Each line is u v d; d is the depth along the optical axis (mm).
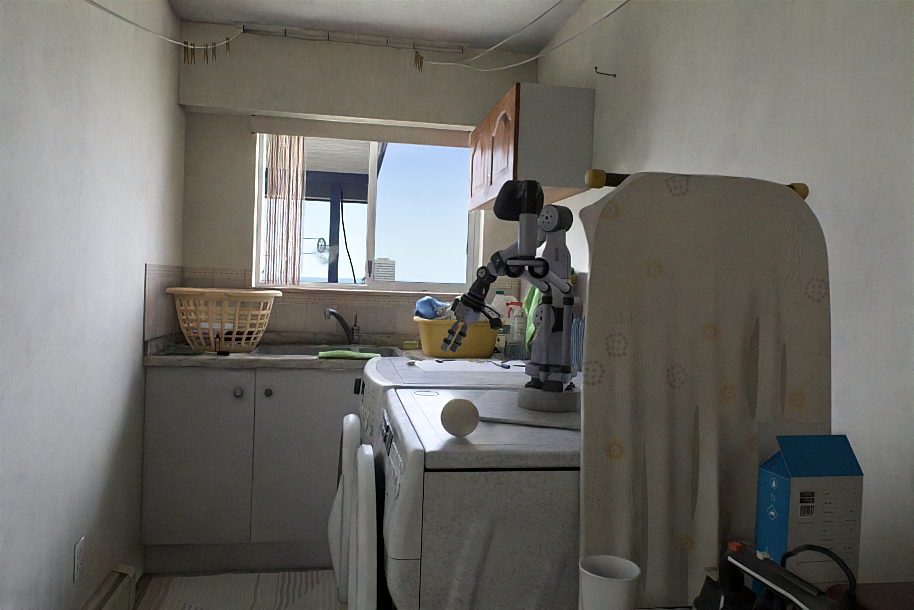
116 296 2386
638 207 1185
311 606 2591
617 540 1159
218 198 3365
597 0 2658
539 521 1213
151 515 2777
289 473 2864
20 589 1719
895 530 1171
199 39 3189
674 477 1181
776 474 1035
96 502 2252
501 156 2795
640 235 1184
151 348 2778
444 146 3485
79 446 2086
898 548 1164
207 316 3204
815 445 1046
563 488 1218
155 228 2857
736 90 1691
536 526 1212
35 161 1725
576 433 1357
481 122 3224
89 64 2065
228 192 3372
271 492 2854
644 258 1184
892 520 1178
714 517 1167
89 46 2060
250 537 2853
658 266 1187
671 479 1177
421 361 2444
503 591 1205
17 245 1643
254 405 2841
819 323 1236
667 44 2064
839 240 1325
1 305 1575
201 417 2799
